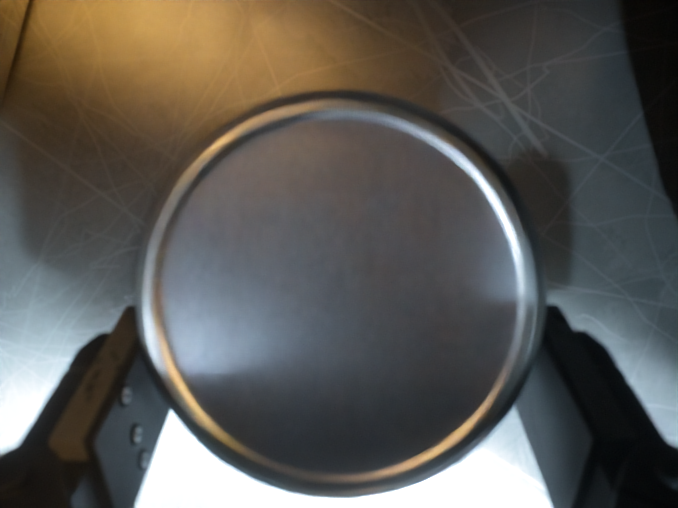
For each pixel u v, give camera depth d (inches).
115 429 3.41
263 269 3.66
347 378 3.65
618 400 3.59
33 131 6.00
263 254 3.66
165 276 3.70
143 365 3.91
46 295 6.05
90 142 5.98
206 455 6.02
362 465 3.66
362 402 3.65
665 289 5.73
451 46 5.77
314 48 5.84
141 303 3.69
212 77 5.90
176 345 3.71
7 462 2.85
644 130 5.69
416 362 3.63
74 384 3.75
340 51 5.82
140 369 3.85
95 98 5.96
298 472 3.68
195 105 5.91
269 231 3.65
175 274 3.69
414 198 3.60
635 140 5.70
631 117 5.70
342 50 5.82
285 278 3.66
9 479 2.75
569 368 3.63
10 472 2.79
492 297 3.59
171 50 5.91
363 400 3.65
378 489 3.64
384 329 3.63
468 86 5.77
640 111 5.69
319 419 3.67
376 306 3.63
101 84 5.95
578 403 3.35
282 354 3.67
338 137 3.61
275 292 3.66
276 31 5.85
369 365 3.64
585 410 3.30
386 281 3.62
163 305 3.70
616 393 3.65
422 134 3.57
